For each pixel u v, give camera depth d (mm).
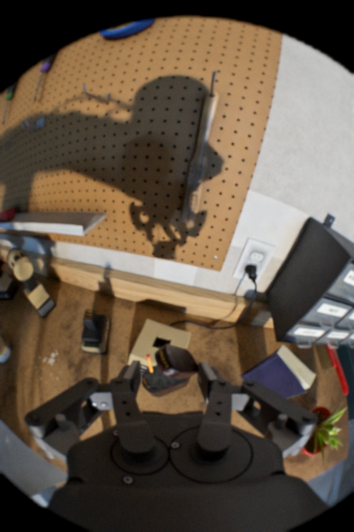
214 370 123
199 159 224
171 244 378
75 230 263
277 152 217
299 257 326
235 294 497
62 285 508
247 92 129
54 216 310
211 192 283
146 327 396
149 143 224
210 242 360
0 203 290
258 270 415
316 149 182
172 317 508
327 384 369
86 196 305
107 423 255
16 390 207
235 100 147
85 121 175
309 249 289
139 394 328
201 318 522
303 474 144
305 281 292
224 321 527
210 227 335
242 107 155
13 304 385
